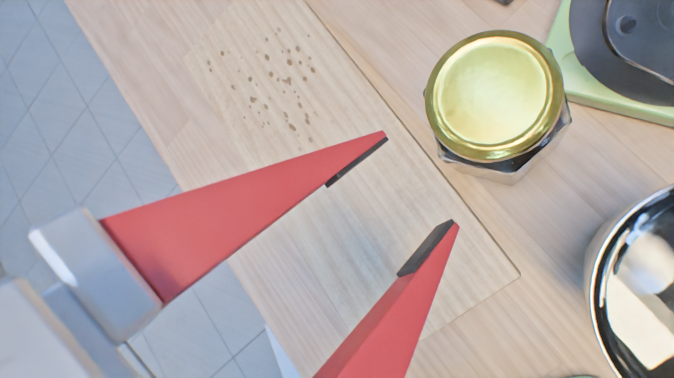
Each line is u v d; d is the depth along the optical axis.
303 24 0.338
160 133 0.425
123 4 0.460
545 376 0.269
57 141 1.884
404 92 0.320
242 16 0.365
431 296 0.134
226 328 1.432
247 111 0.357
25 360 0.060
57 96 1.904
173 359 1.524
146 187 1.629
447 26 0.309
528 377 0.273
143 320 0.086
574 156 0.269
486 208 0.290
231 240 0.106
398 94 0.321
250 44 0.360
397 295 0.129
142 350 1.592
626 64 0.246
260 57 0.354
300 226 0.329
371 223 0.305
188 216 0.102
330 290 0.315
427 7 0.316
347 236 0.312
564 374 0.265
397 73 0.323
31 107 1.985
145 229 0.095
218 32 0.375
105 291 0.084
